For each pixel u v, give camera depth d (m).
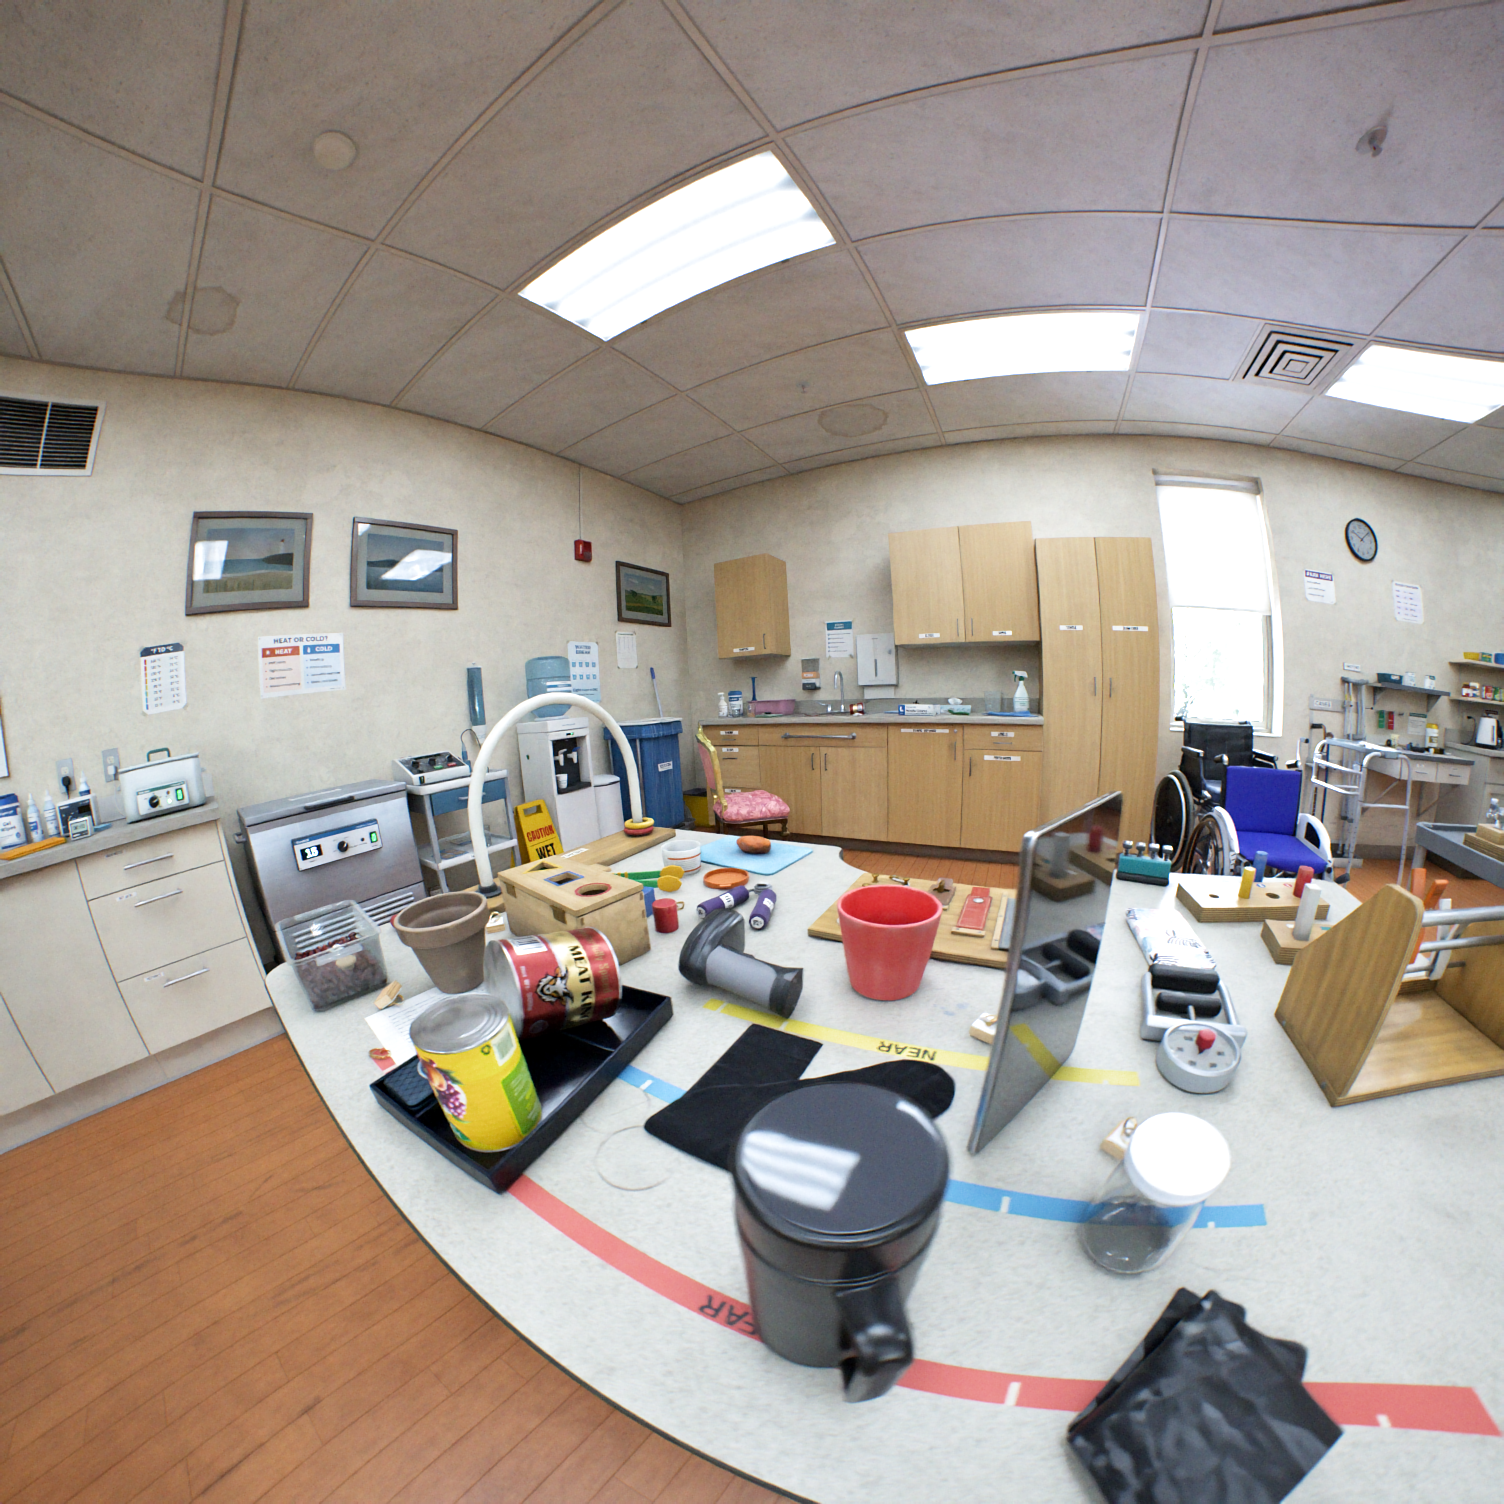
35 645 0.514
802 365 2.031
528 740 2.686
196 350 0.648
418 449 1.964
